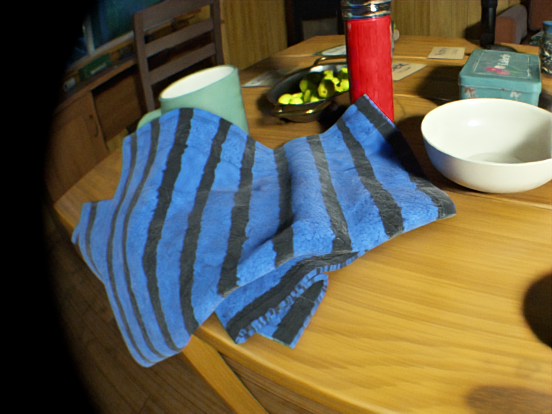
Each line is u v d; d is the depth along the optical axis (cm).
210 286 18.3
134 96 159.3
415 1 282.1
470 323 20.4
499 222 27.4
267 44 285.0
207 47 116.4
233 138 28.5
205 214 22.9
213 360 53.2
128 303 19.7
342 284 22.2
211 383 52.3
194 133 24.5
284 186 27.6
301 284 20.3
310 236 21.4
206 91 24.7
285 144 34.3
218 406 77.4
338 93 43.2
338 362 17.9
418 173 31.6
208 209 23.3
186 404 74.9
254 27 261.8
